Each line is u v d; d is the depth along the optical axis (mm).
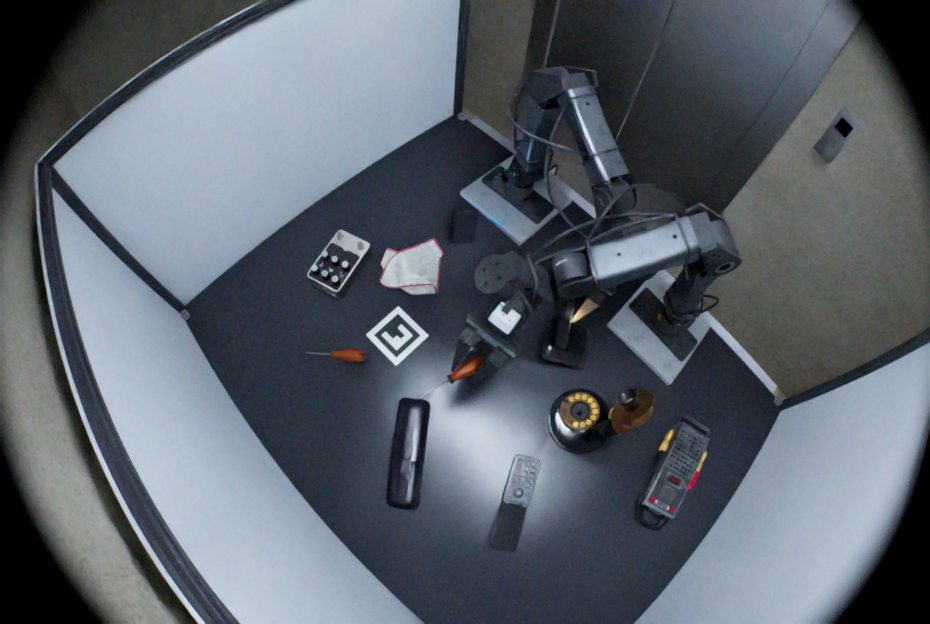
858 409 579
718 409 912
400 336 945
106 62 1259
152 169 622
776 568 482
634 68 1347
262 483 634
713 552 699
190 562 249
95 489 366
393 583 725
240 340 912
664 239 602
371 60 852
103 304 467
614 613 709
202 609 223
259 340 916
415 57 941
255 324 931
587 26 1358
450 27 934
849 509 421
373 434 853
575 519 801
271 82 705
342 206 1077
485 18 1702
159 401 473
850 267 1087
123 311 537
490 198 1093
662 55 1218
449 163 1155
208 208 806
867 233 961
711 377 945
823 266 1194
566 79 685
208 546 325
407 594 717
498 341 692
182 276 868
